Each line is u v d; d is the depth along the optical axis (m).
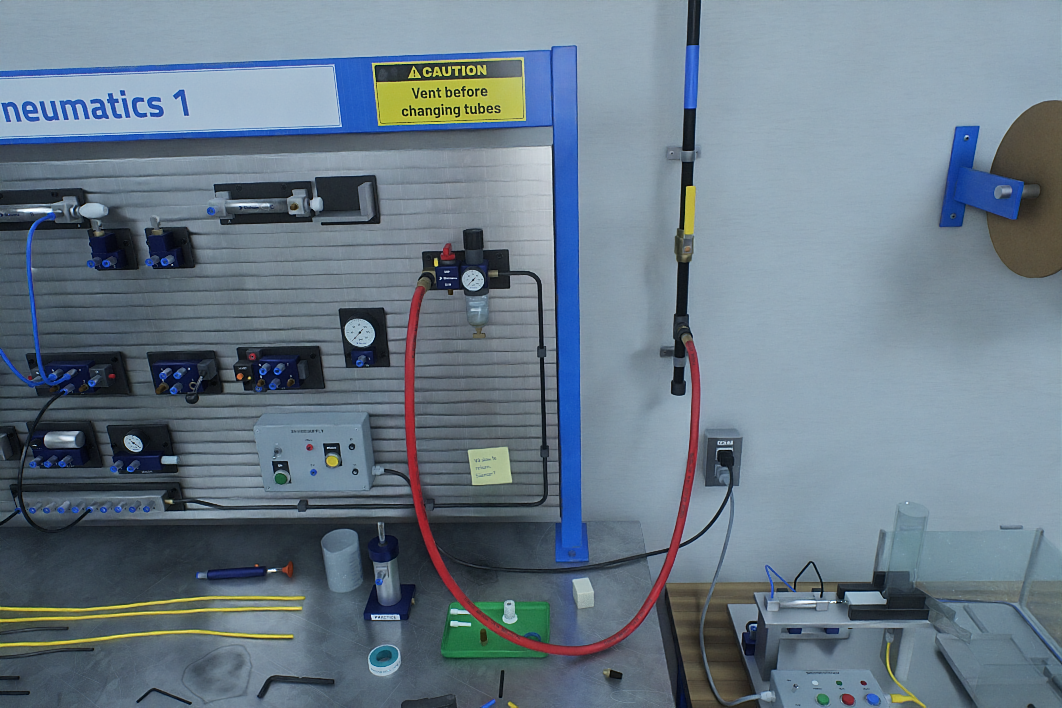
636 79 1.302
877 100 1.300
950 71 1.279
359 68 1.162
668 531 1.637
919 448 1.541
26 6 1.294
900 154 1.331
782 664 1.356
